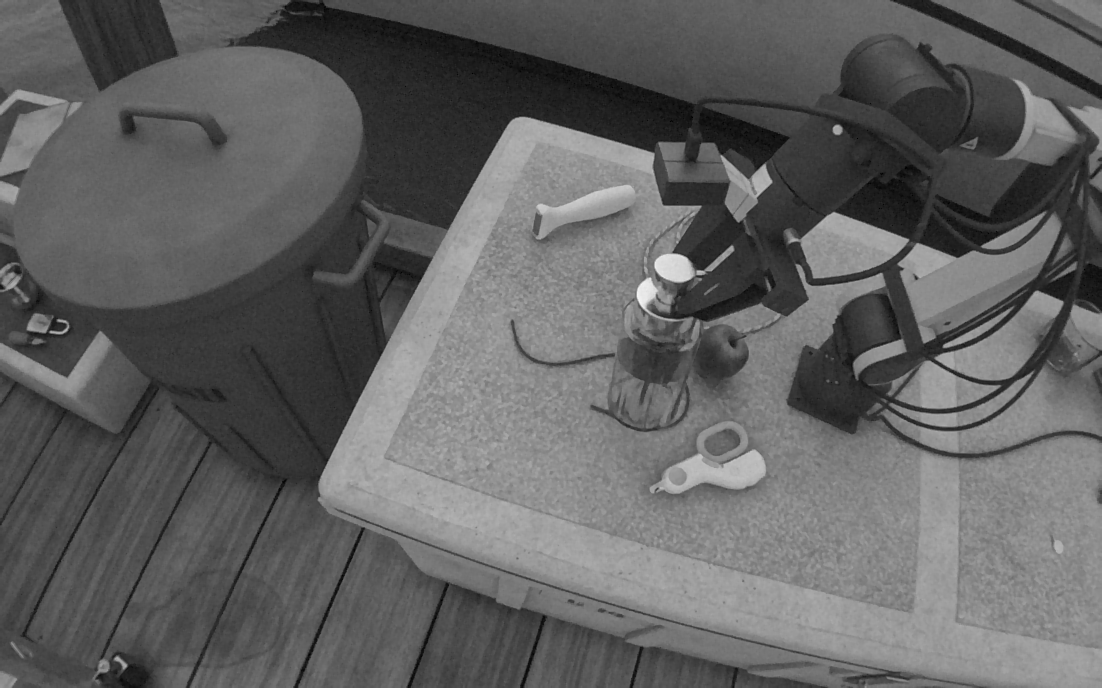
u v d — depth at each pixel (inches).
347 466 23.76
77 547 40.11
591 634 42.18
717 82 85.83
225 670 37.49
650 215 32.56
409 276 57.18
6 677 25.39
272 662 38.36
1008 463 26.71
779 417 26.91
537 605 37.72
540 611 40.23
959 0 53.89
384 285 56.35
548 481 24.34
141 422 46.44
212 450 46.09
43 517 40.73
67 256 22.33
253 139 26.31
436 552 25.22
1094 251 16.77
